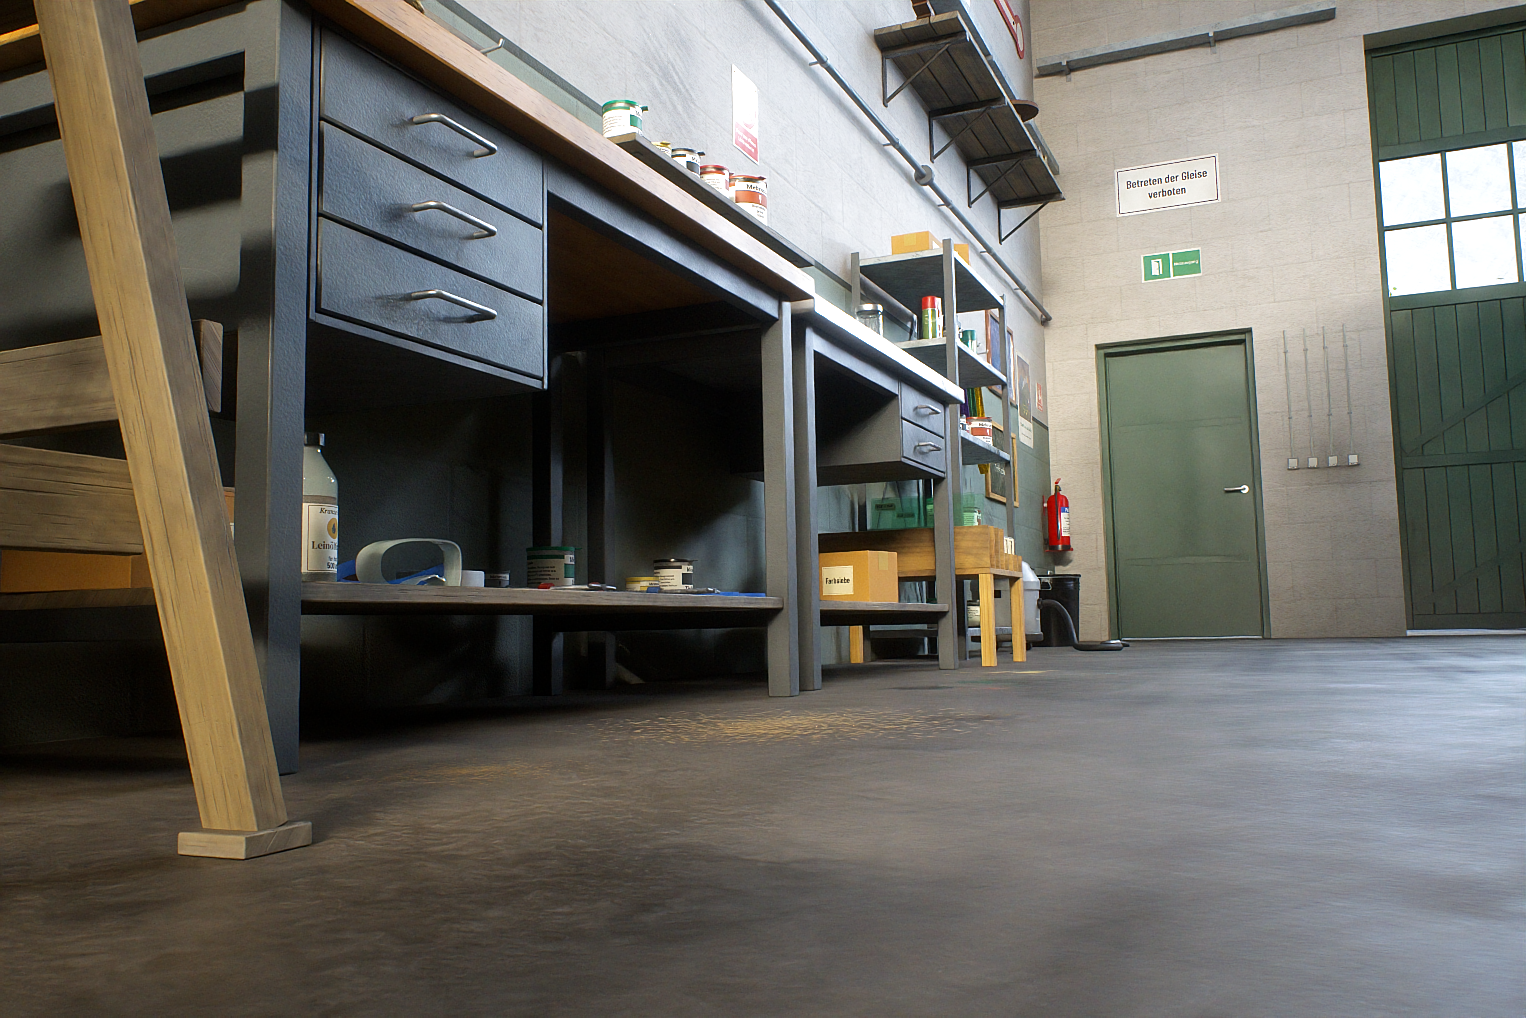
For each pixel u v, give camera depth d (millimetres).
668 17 3676
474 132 1621
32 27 1413
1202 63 8641
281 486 1275
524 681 2805
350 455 2335
